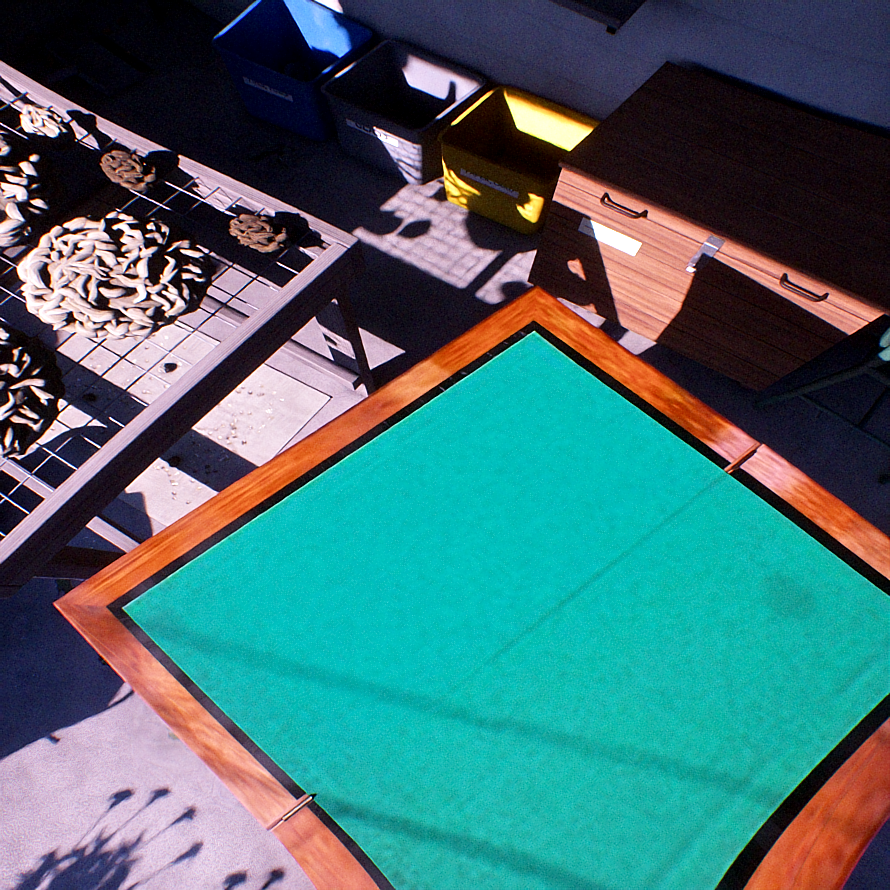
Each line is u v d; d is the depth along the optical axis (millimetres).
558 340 996
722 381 1904
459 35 1872
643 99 1481
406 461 926
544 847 757
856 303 1319
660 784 780
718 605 857
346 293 1252
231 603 856
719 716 808
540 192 1829
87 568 1185
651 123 1454
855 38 1396
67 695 1594
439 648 837
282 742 796
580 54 1715
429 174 2125
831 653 835
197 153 2201
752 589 864
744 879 754
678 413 955
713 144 1434
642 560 878
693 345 1801
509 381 970
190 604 855
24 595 1680
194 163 1132
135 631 844
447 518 897
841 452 1829
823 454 1826
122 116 2263
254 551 880
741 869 756
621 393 965
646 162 1412
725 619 851
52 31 2365
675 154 1422
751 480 919
